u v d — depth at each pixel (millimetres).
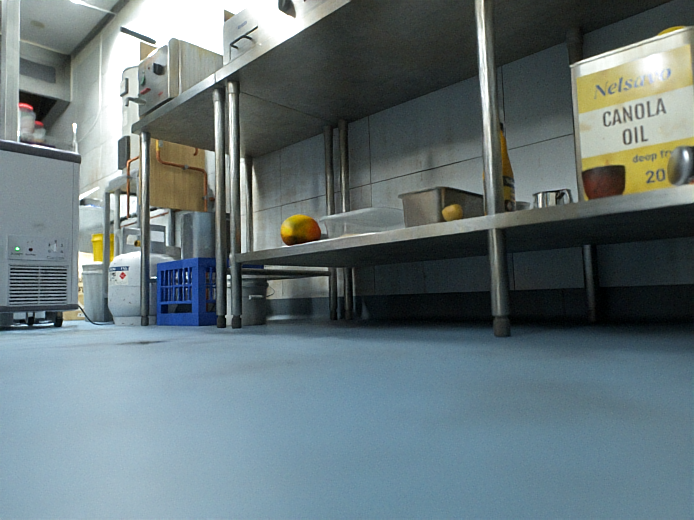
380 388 467
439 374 541
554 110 1561
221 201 1761
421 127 1914
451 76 1753
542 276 1564
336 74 1709
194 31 3191
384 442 292
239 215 1699
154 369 660
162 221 3401
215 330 1581
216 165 1773
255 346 956
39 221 2265
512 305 1628
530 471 238
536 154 1595
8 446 313
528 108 1620
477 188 1736
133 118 2825
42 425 365
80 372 657
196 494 222
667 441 282
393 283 1977
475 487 220
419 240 1176
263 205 2605
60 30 4418
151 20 3640
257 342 1050
